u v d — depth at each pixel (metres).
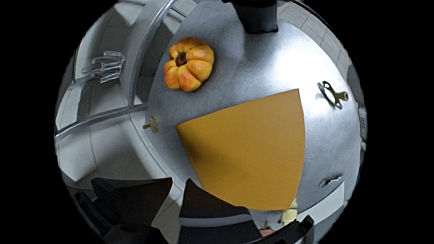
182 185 0.291
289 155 0.103
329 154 0.067
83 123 0.098
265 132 0.115
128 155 0.239
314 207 0.076
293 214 0.101
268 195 0.134
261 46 0.088
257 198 0.148
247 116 0.122
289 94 0.086
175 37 0.143
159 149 0.295
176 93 0.185
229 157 0.153
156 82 0.210
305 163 0.098
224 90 0.137
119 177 0.172
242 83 0.121
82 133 0.118
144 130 0.323
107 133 0.218
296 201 0.112
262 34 0.078
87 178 0.074
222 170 0.169
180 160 0.247
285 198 0.116
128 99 0.256
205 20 0.103
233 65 0.118
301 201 0.104
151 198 0.050
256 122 0.118
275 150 0.113
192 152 0.194
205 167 0.189
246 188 0.154
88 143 0.132
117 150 0.219
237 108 0.126
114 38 0.174
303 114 0.083
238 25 0.087
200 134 0.169
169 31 0.461
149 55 0.535
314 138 0.084
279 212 0.140
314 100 0.073
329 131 0.065
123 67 0.254
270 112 0.105
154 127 0.256
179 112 0.195
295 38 0.053
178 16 0.364
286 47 0.070
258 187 0.141
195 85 0.135
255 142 0.125
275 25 0.055
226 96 0.138
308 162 0.094
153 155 0.307
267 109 0.106
